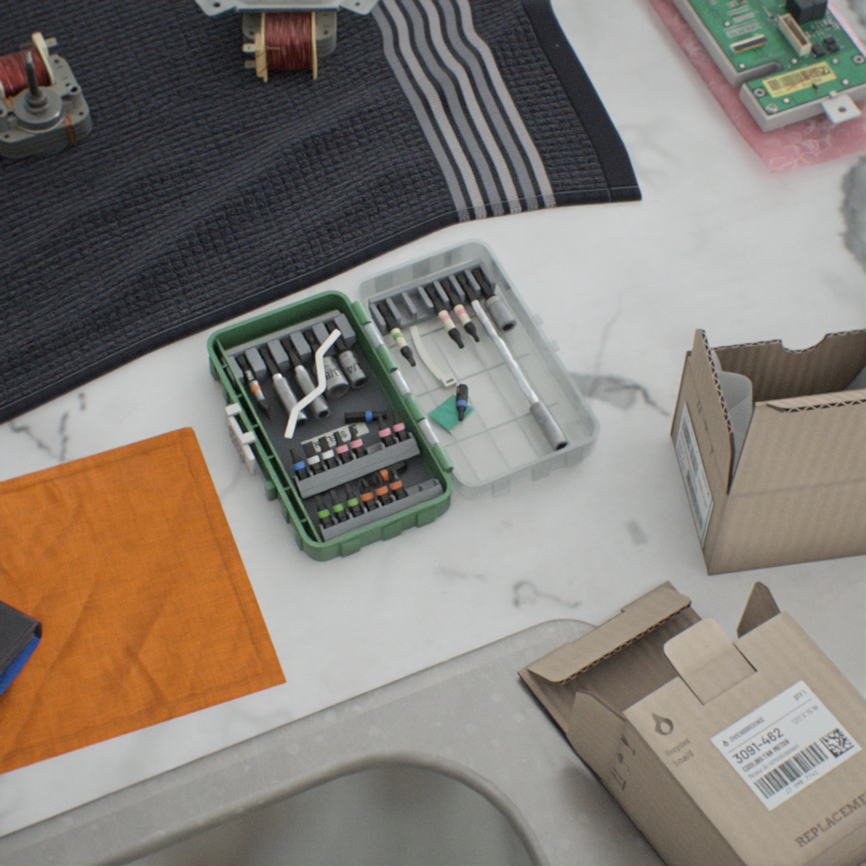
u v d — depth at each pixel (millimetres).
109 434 1211
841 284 1279
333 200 1306
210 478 1194
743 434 1111
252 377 1217
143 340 1243
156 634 1136
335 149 1330
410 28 1394
